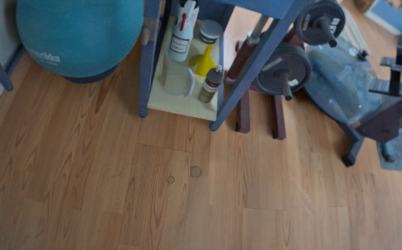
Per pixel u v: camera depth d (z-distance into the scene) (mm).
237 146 841
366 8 1886
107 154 716
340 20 558
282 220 746
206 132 838
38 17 477
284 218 751
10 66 686
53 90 768
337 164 916
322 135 969
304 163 876
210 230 681
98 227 609
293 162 866
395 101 748
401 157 1054
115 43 614
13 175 601
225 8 915
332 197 834
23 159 633
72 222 594
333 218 791
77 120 742
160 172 732
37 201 591
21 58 793
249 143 859
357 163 950
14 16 677
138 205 668
